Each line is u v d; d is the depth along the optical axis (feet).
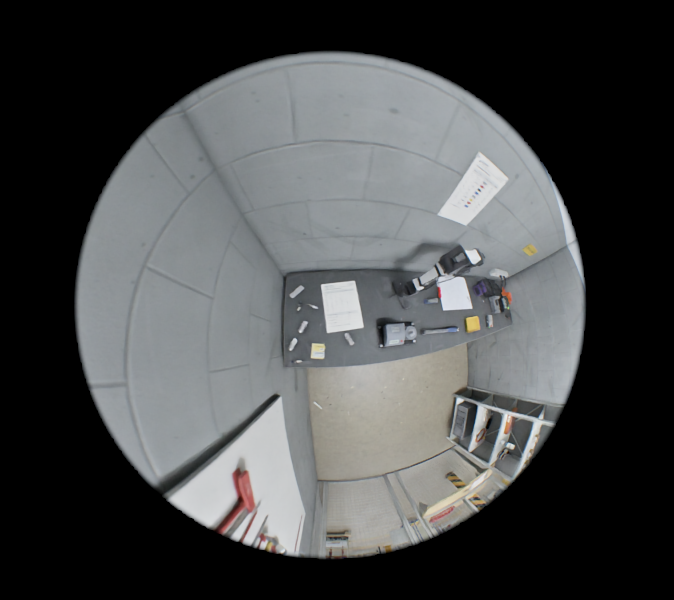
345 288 2.671
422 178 0.813
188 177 0.372
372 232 1.753
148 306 0.327
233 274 1.212
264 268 1.985
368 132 0.489
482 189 0.596
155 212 0.258
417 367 4.835
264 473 0.736
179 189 0.354
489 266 2.143
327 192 1.129
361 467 3.431
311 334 2.440
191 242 0.616
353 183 1.016
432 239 1.728
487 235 1.233
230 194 0.907
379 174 0.883
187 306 0.636
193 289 0.693
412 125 0.338
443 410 4.076
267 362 1.889
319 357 2.322
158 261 0.374
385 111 0.286
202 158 0.387
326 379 4.835
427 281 1.873
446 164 0.563
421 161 0.637
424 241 1.813
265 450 0.993
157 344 0.364
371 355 2.321
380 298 2.612
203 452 0.352
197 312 0.732
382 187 1.029
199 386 0.613
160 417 0.218
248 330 1.485
